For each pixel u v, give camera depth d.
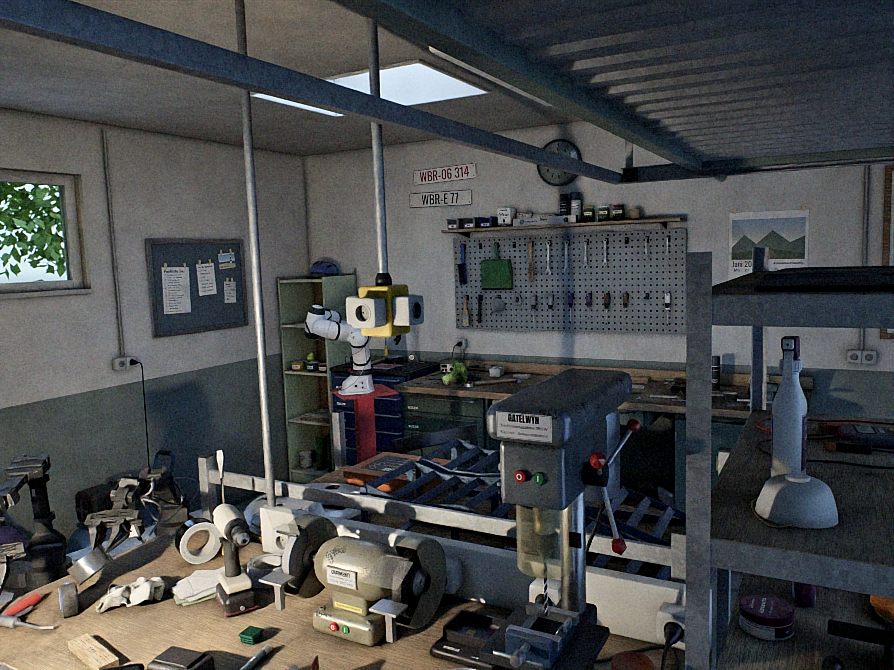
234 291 4.919
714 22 0.951
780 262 3.965
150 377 4.342
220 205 4.802
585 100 1.337
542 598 1.506
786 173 3.901
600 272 4.452
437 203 4.994
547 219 4.463
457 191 4.906
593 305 4.498
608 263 4.420
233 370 4.940
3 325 3.566
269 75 1.028
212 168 4.733
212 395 4.779
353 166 5.314
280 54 2.782
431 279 5.092
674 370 4.304
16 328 3.623
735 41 1.037
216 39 2.566
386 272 1.662
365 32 2.546
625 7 0.898
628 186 4.332
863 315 0.897
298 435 5.507
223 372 4.860
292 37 2.574
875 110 1.591
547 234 4.623
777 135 1.963
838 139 2.073
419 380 4.647
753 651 1.384
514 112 4.089
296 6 2.261
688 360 1.008
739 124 1.731
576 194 4.412
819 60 1.167
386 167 5.172
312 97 1.113
